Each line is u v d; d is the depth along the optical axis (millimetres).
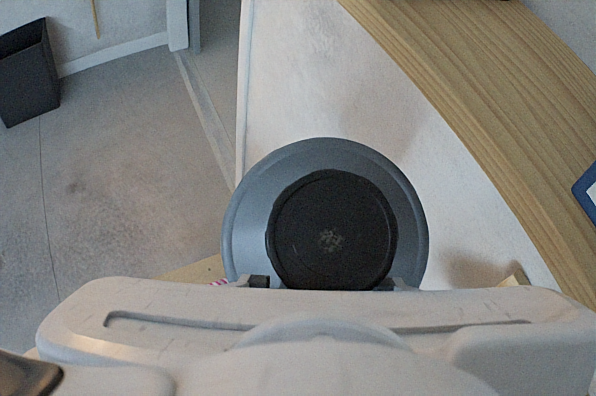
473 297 145
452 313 131
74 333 100
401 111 554
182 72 2198
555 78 242
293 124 921
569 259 161
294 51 797
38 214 1578
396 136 585
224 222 261
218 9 2602
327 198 185
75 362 91
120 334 106
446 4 266
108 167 1782
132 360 93
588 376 89
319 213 184
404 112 549
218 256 836
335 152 266
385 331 98
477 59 230
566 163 193
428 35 233
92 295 133
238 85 1170
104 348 96
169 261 1591
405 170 591
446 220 537
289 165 263
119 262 1545
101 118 1935
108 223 1629
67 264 1488
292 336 96
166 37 2285
